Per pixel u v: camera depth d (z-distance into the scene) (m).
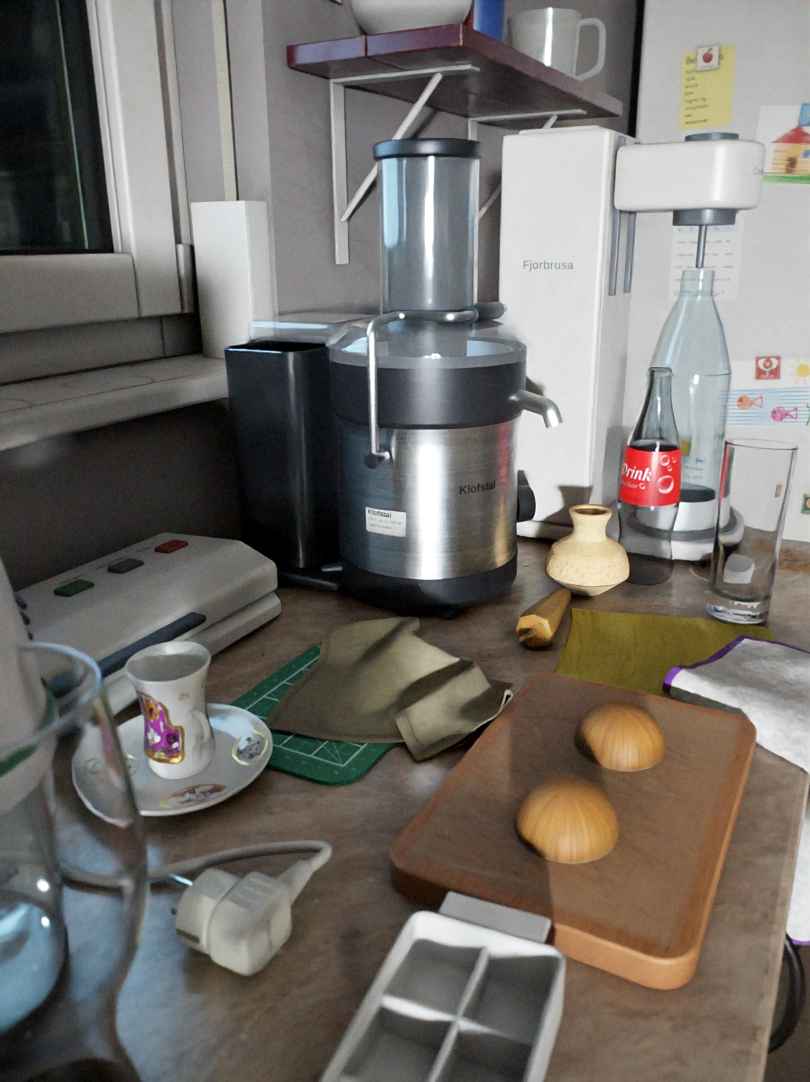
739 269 1.879
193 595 0.694
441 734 0.587
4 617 0.345
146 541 0.799
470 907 0.405
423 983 0.398
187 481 0.883
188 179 0.980
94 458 0.772
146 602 0.667
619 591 0.850
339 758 0.574
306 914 0.445
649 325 2.001
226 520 0.948
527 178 0.871
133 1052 0.370
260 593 0.758
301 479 1.064
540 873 0.446
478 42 0.855
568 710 0.597
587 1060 0.365
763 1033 0.378
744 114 1.791
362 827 0.511
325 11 0.972
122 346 0.932
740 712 0.599
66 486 0.749
